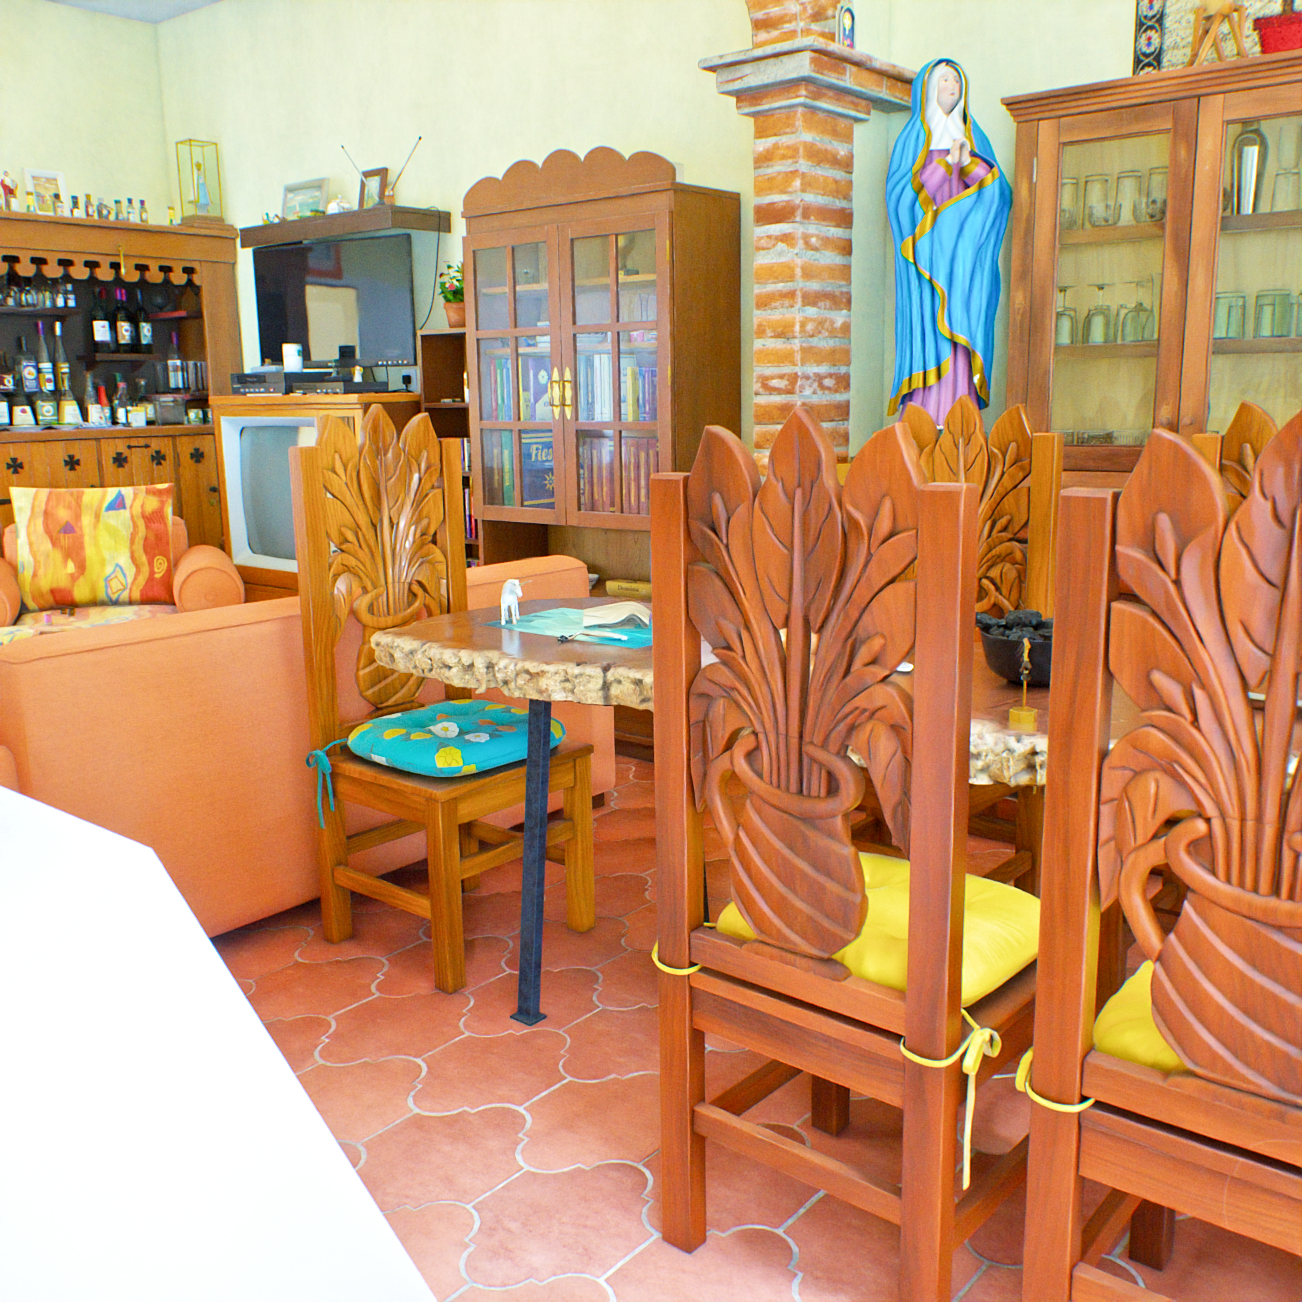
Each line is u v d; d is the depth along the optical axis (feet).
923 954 5.164
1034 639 6.821
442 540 10.397
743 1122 6.062
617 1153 7.201
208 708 9.394
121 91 20.066
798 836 5.510
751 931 6.008
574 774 9.870
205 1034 4.364
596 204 13.757
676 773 5.876
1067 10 11.546
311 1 17.940
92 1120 4.088
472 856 9.212
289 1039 8.538
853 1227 6.535
